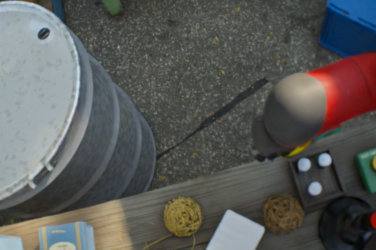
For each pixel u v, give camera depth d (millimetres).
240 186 853
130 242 882
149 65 1953
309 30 1750
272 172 841
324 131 531
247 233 781
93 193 1309
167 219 851
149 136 1746
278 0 1860
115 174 1364
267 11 1857
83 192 1219
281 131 526
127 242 885
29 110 1062
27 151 1015
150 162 1695
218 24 1917
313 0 1798
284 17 1816
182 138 1758
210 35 1908
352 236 672
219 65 1833
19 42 1167
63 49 1103
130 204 918
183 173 1695
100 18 2162
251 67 1778
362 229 609
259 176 847
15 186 957
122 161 1381
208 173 1660
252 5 1896
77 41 1158
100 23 2149
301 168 774
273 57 1761
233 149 1664
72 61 1045
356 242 669
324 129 513
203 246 828
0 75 1143
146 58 1974
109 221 918
